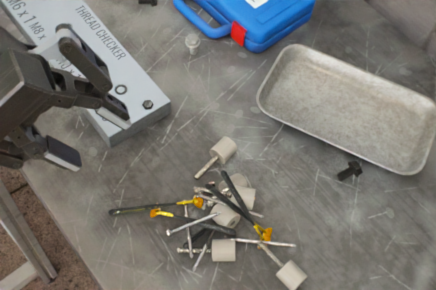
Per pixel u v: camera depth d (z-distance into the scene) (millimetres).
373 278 677
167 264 671
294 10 831
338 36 876
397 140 767
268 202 721
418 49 871
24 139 443
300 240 697
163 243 685
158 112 759
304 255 687
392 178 750
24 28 809
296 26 864
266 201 722
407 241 704
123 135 744
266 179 738
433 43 878
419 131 777
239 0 835
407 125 781
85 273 1565
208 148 758
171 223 699
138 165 738
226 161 737
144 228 693
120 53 795
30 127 460
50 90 342
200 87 810
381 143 763
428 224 718
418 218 722
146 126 766
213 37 841
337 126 772
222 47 851
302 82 808
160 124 773
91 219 695
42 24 815
